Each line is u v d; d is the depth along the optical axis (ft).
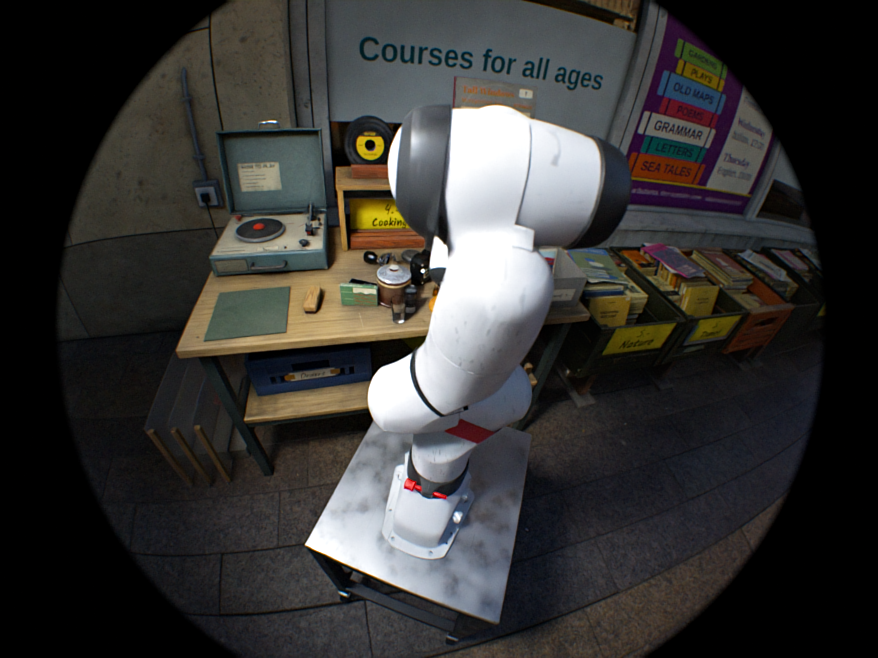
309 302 3.038
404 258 3.850
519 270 0.862
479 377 1.104
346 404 3.759
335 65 4.671
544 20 4.814
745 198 8.347
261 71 3.882
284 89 4.099
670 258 5.161
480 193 0.842
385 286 3.085
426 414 1.429
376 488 2.372
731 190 8.044
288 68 4.191
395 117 5.382
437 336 1.085
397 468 2.469
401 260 3.932
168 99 3.726
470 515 2.293
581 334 4.222
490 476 2.525
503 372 1.098
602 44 5.203
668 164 7.129
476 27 4.729
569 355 4.505
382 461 2.531
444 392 1.279
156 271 5.216
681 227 7.306
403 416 1.487
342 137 9.975
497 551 2.127
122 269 5.005
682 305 4.926
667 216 7.695
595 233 0.936
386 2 4.257
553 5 13.464
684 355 4.804
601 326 3.889
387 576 1.955
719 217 8.419
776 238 8.471
